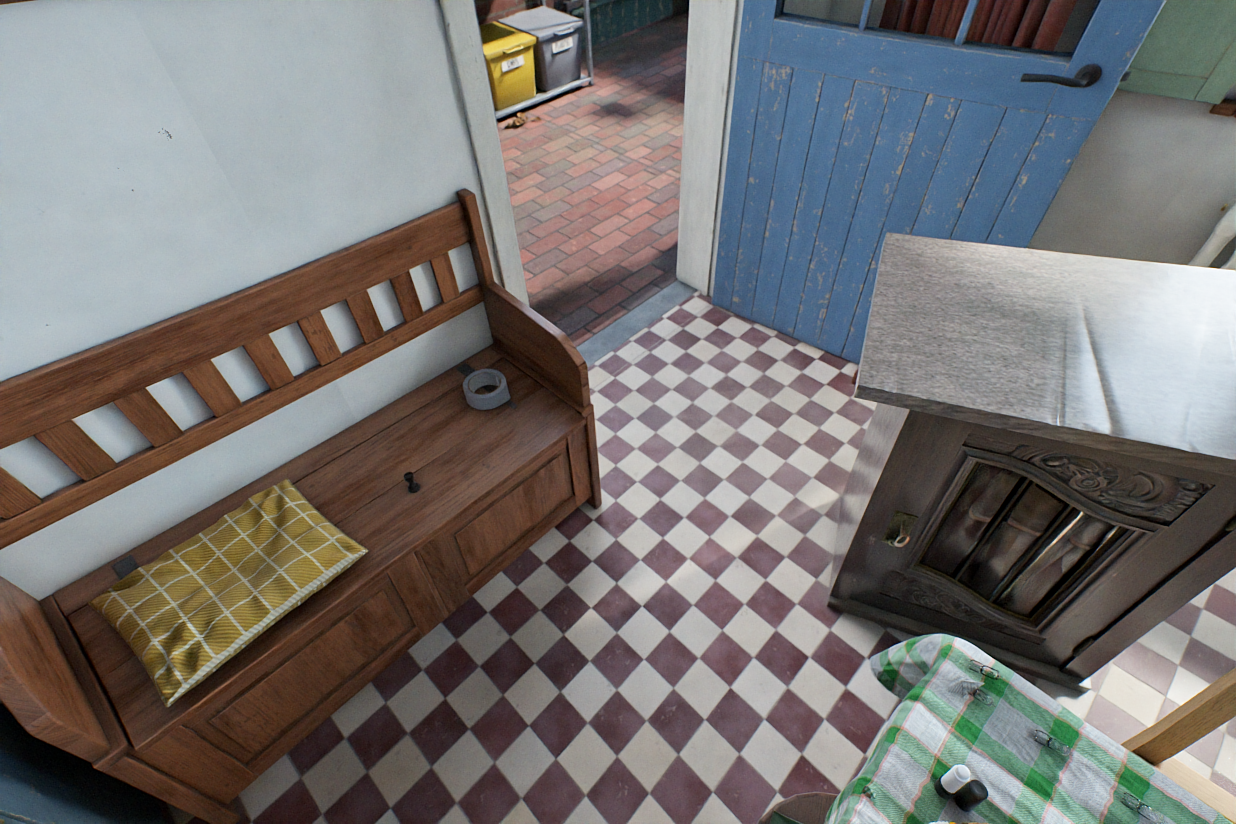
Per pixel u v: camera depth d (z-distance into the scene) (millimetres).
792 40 1895
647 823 1426
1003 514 1341
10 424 1124
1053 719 850
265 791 1496
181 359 1247
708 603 1758
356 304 1445
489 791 1473
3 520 1199
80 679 1217
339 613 1363
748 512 1961
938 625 1670
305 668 1380
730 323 2603
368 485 1490
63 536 1297
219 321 1258
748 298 2540
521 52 3857
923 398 1045
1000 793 797
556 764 1503
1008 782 804
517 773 1494
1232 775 1506
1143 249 2035
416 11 1272
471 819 1440
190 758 1275
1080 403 1029
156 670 1161
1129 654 1674
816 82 1917
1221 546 1200
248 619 1211
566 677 1631
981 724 846
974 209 1855
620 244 3032
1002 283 1246
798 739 1531
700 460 2106
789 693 1599
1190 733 1028
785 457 2109
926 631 1674
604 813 1439
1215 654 1679
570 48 4099
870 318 1187
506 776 1491
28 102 977
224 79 1111
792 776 1482
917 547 1473
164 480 1371
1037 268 1274
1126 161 1953
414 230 1453
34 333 1106
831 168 2031
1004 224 1833
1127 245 2055
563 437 1592
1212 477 1119
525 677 1634
